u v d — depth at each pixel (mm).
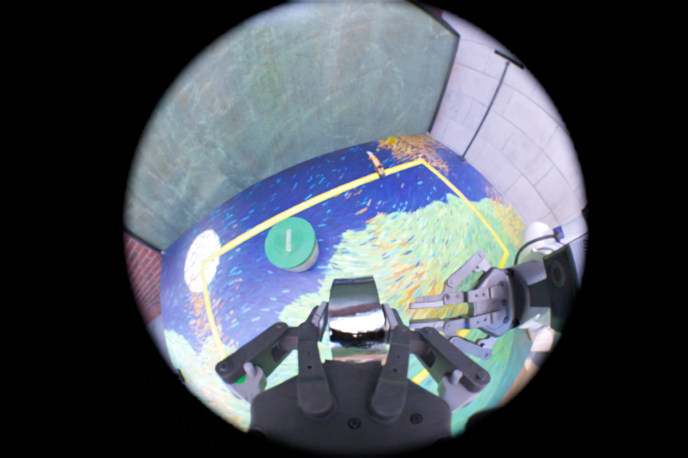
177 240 308
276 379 168
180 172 206
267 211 401
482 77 294
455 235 384
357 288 127
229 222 373
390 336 80
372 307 106
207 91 119
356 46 218
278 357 57
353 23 133
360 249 353
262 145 375
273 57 159
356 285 132
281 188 454
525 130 278
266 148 394
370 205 426
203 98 125
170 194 208
